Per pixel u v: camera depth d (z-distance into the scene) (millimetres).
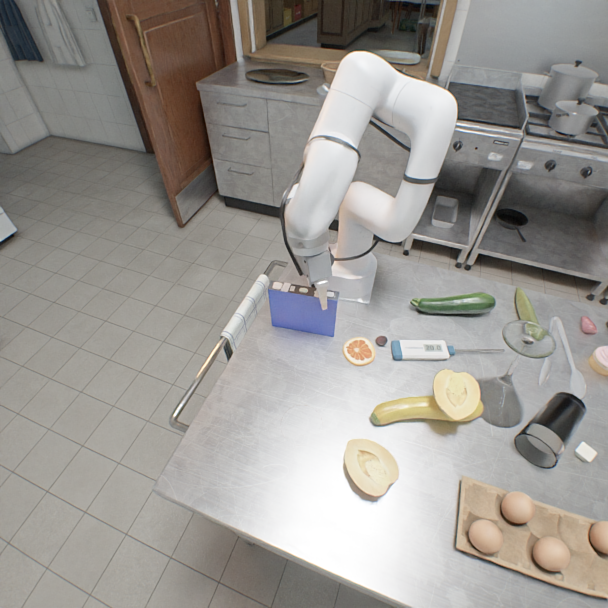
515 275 2236
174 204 2393
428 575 504
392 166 1999
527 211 2382
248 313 888
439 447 632
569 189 2263
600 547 493
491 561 515
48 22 2667
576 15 1694
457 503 569
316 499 574
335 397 699
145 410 1613
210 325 1952
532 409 680
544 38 1811
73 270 2251
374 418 644
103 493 1373
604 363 711
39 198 2836
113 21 1684
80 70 2991
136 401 1643
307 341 791
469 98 1892
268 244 2432
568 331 811
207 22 2243
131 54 1739
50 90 3264
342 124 535
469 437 644
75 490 1379
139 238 2476
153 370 1757
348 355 759
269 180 2373
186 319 1980
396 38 6875
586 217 2342
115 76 2915
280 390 709
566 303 871
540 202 2390
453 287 907
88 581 1181
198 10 2134
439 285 912
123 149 3438
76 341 1873
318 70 2219
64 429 1547
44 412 1599
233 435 646
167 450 1491
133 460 1461
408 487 586
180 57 2083
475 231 2030
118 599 1150
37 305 2045
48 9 2580
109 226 2573
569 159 1577
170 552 1245
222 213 2684
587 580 480
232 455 622
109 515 1322
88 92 3128
